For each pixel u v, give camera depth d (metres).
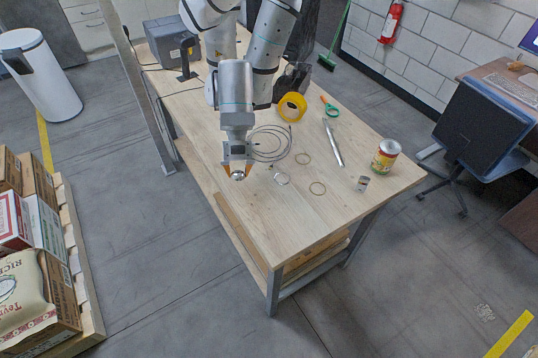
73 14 2.724
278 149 1.058
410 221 1.929
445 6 2.134
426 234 1.869
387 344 1.456
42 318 1.131
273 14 0.719
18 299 1.081
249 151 0.816
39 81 2.166
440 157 2.324
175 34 1.287
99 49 3.115
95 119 2.516
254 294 1.601
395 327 1.508
